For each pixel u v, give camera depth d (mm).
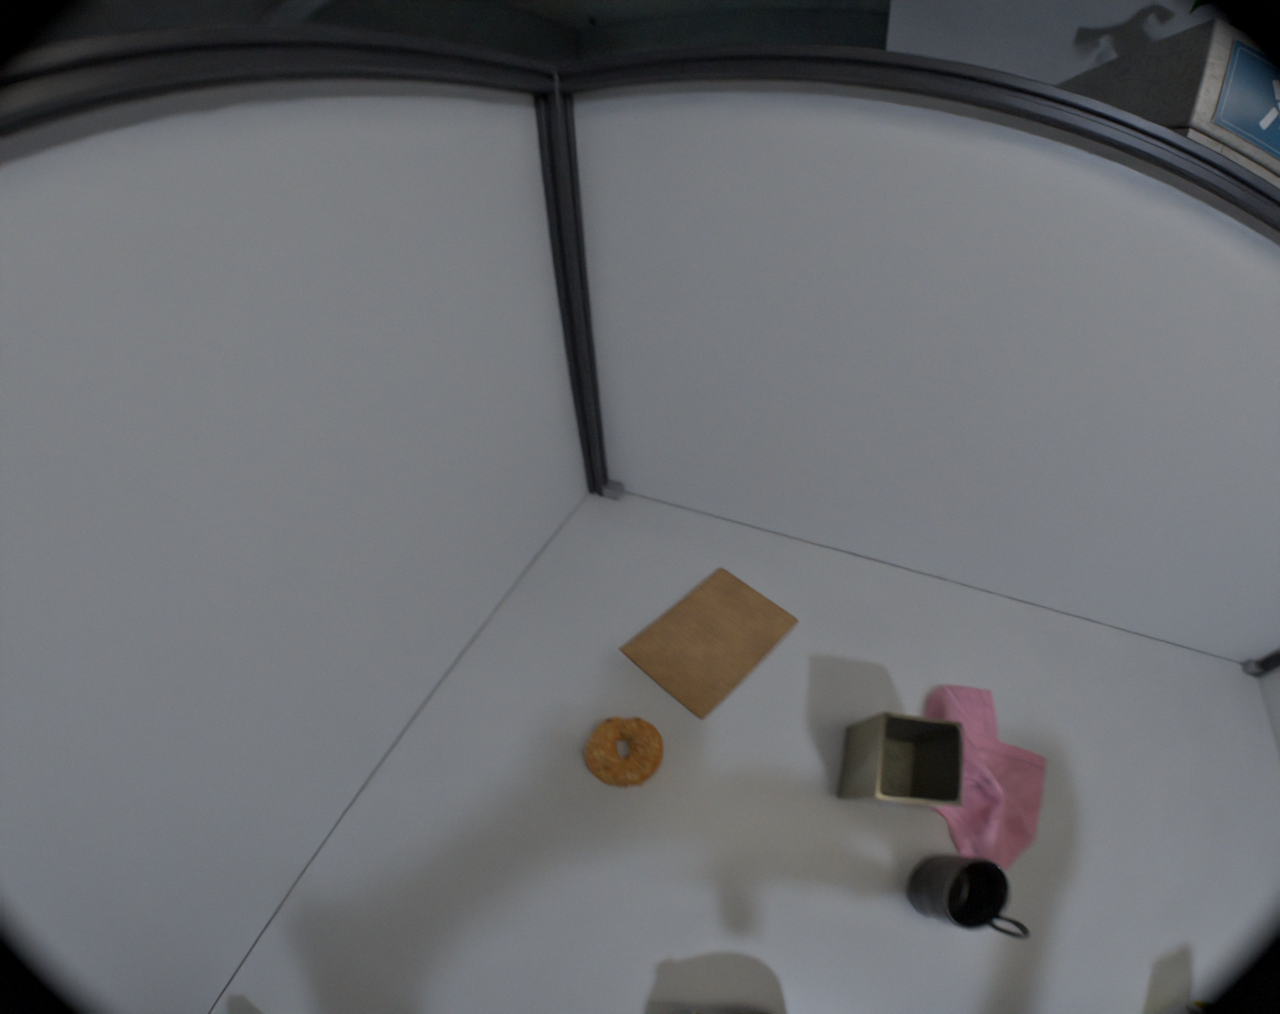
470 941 257
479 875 315
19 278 59
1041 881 241
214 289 153
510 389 452
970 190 232
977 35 339
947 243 276
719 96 252
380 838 332
